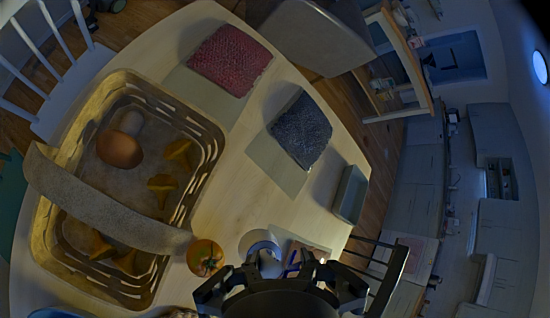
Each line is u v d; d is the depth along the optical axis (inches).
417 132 90.94
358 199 21.74
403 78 118.88
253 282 5.18
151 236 4.87
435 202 67.27
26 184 10.89
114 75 6.17
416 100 99.57
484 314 26.52
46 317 5.42
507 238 29.49
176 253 6.02
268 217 15.91
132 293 8.82
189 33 10.63
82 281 6.56
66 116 7.20
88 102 5.67
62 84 11.80
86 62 12.99
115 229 4.17
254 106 14.33
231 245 14.40
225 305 4.46
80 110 5.45
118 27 23.95
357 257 78.49
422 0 31.58
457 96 67.76
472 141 64.71
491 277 30.72
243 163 14.33
